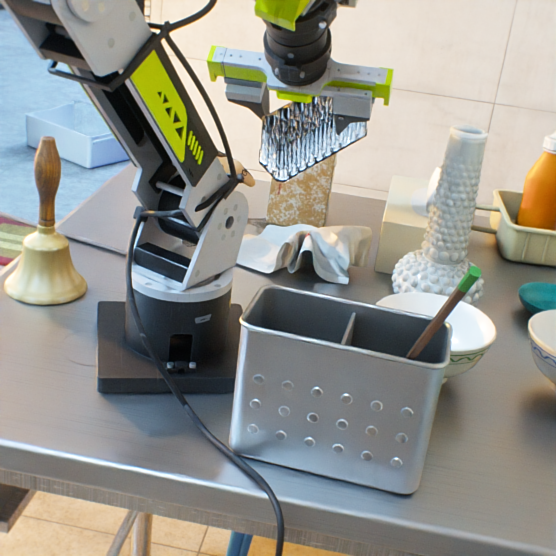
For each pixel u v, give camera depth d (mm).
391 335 680
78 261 960
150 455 660
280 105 2077
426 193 1112
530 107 1984
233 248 769
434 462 694
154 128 639
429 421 622
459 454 708
